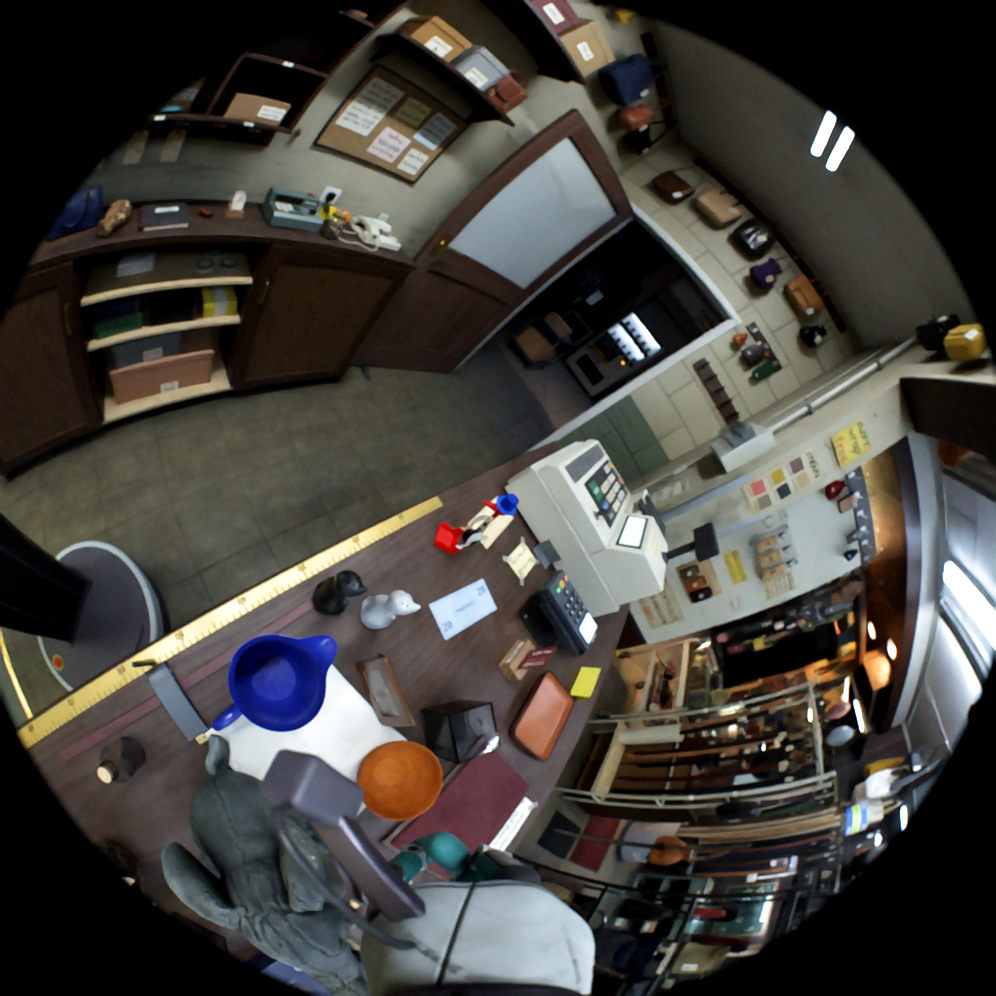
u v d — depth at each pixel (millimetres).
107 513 572
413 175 836
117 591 439
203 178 297
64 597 240
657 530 782
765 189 625
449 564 555
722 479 1007
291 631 325
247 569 977
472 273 1505
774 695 1002
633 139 757
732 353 1397
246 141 269
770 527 1295
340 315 1162
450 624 497
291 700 274
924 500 555
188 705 183
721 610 1601
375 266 992
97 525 524
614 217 1310
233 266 626
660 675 2077
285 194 543
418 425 2026
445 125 596
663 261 4308
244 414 1182
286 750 56
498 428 2719
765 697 1039
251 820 116
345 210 870
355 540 448
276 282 764
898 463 663
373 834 237
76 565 336
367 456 1635
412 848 92
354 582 317
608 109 582
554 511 707
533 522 748
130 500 668
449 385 2495
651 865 768
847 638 3802
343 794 53
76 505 452
